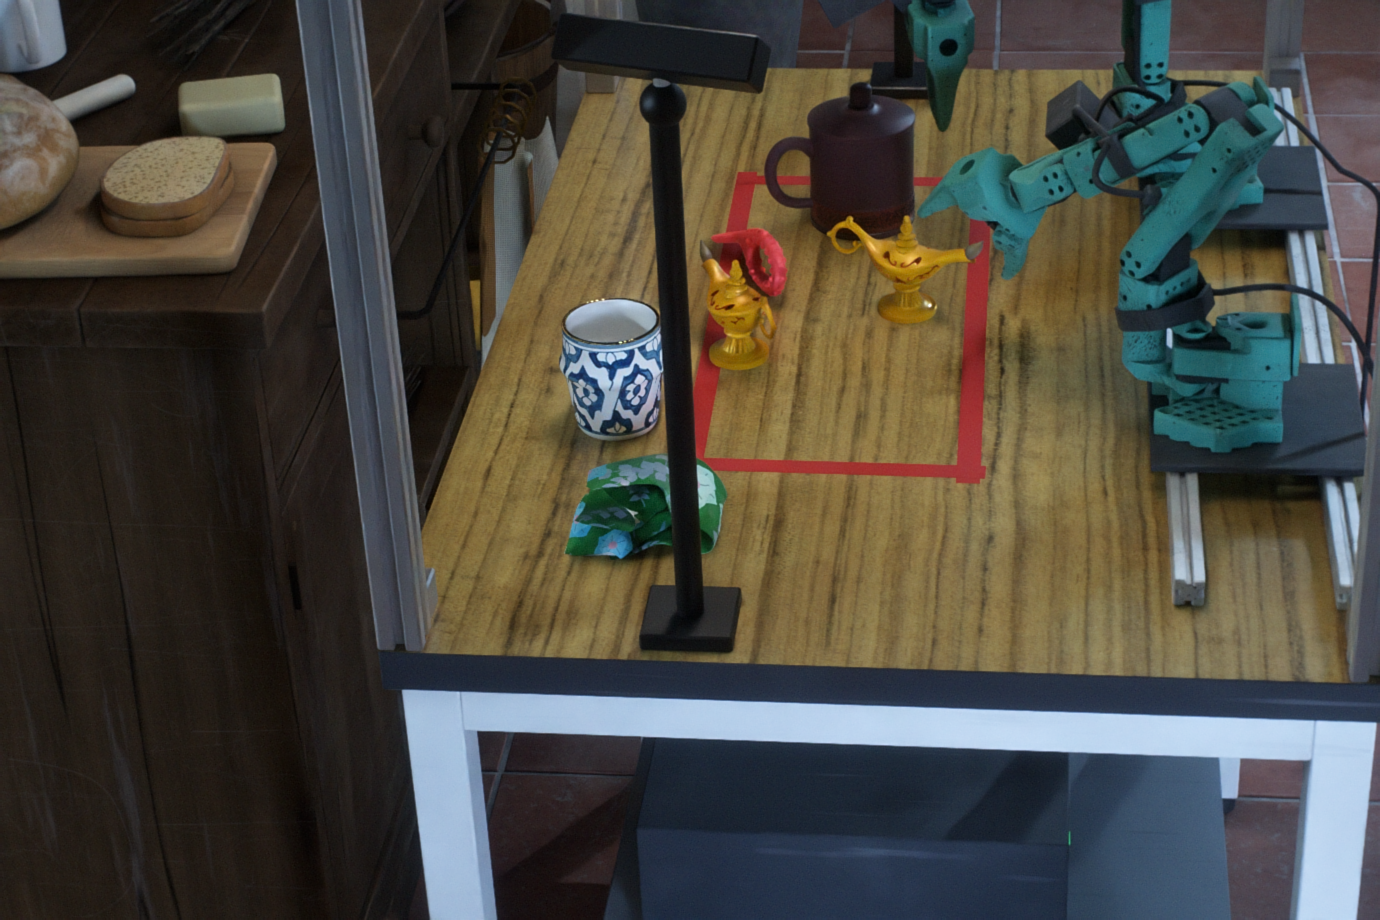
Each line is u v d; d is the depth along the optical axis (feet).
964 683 5.714
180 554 7.423
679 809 7.827
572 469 6.452
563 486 6.389
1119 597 5.898
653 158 5.298
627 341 6.397
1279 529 6.096
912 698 5.749
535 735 10.049
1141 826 8.254
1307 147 7.564
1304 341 6.683
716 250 7.385
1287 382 6.474
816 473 6.386
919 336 6.926
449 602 5.999
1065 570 5.996
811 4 15.943
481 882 6.218
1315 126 14.226
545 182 10.009
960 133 7.951
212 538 7.383
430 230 9.686
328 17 5.129
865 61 15.197
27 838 8.013
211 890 8.036
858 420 6.585
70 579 7.508
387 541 5.729
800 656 5.766
